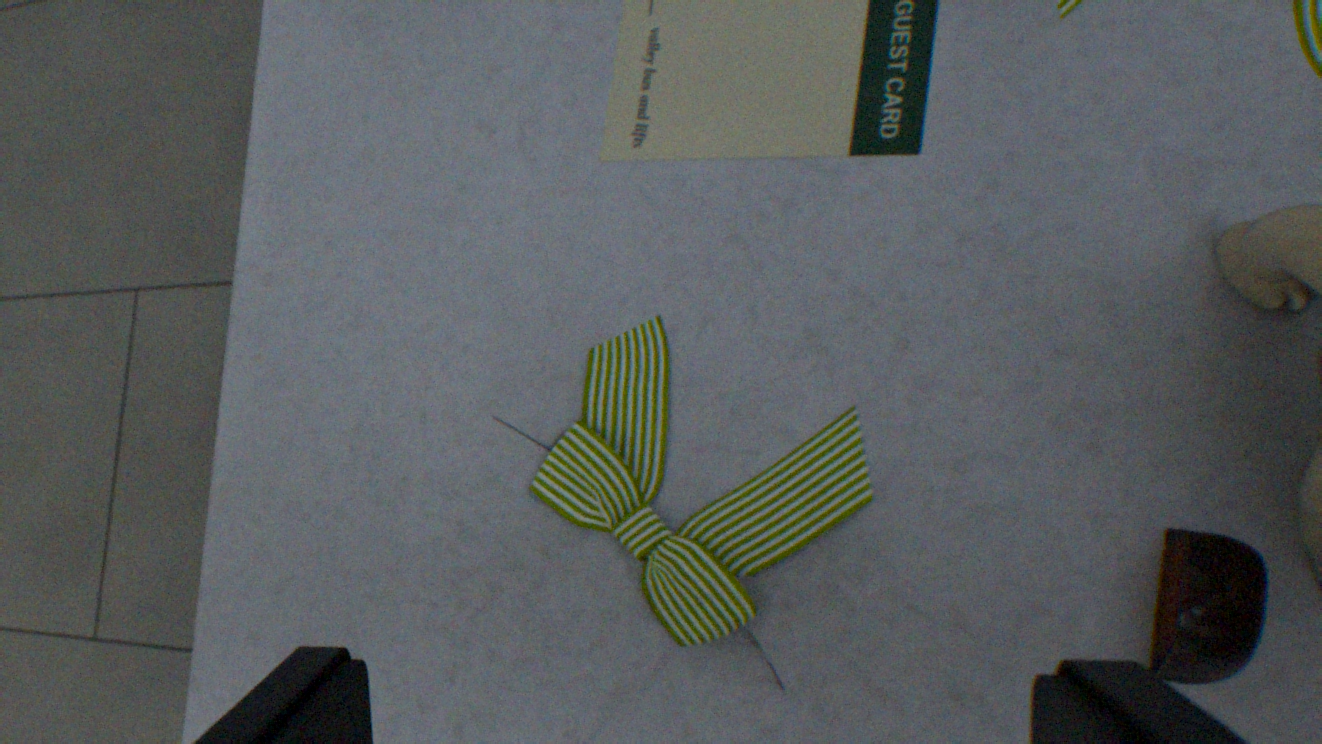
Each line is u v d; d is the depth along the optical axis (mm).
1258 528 224
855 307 268
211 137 1273
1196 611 213
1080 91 252
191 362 1237
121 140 1335
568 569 291
